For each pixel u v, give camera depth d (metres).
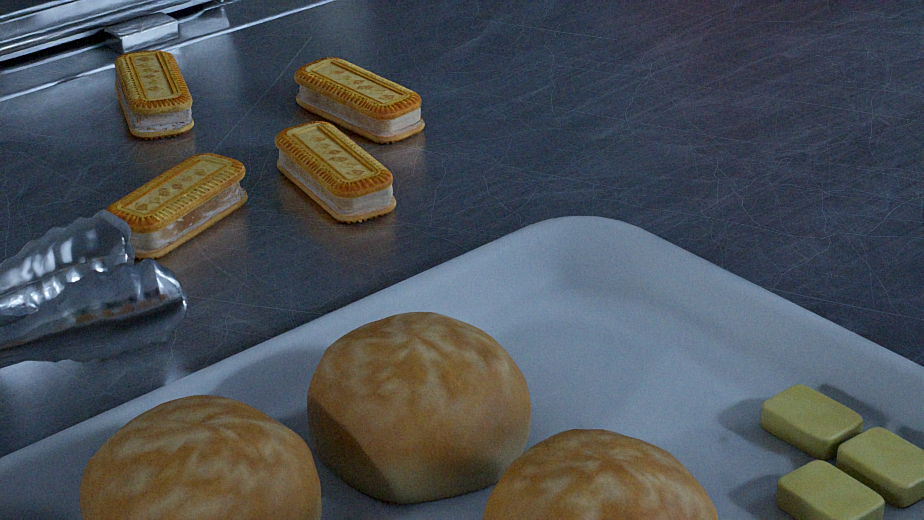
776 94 1.067
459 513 0.731
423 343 0.740
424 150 1.008
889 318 0.859
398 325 0.753
